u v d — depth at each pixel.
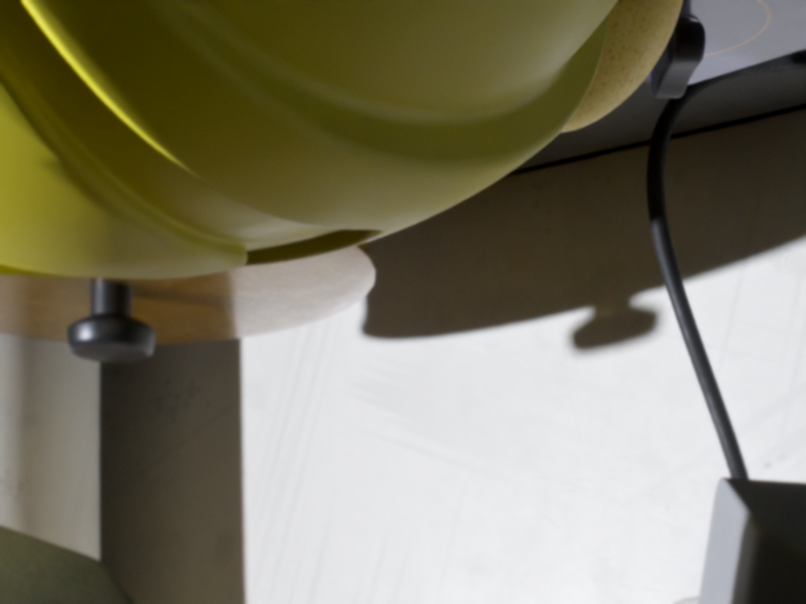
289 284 0.649
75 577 0.156
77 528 0.753
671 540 0.709
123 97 0.243
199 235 0.288
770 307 0.720
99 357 0.634
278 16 0.247
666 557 0.708
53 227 0.268
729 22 0.610
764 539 0.181
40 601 0.150
